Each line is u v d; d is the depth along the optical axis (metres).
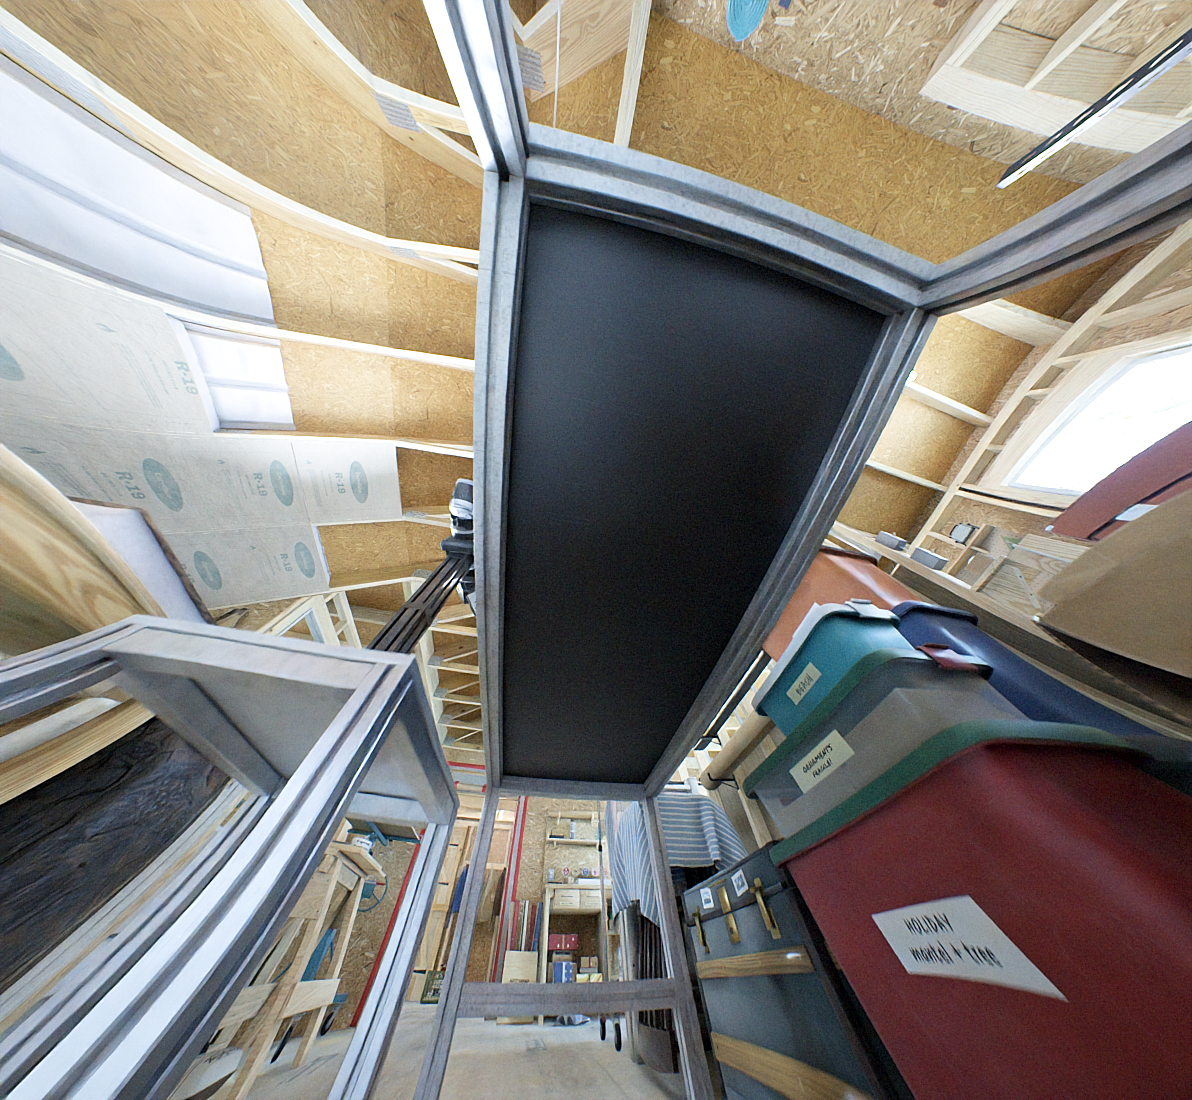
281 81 1.143
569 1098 0.784
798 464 0.500
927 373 1.926
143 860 0.691
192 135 1.099
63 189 1.039
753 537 0.572
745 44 1.185
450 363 1.796
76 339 1.062
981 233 1.532
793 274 0.358
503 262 0.321
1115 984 0.257
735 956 0.750
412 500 2.465
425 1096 0.471
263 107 1.143
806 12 1.102
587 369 0.425
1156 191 0.208
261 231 1.269
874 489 2.396
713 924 0.882
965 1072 0.327
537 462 0.492
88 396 1.124
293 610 2.026
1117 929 0.254
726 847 1.353
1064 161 1.401
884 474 2.328
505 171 0.287
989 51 1.125
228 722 0.377
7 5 0.961
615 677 0.767
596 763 1.002
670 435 0.475
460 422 2.385
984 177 1.428
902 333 0.359
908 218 1.496
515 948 2.387
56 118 0.992
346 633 2.751
